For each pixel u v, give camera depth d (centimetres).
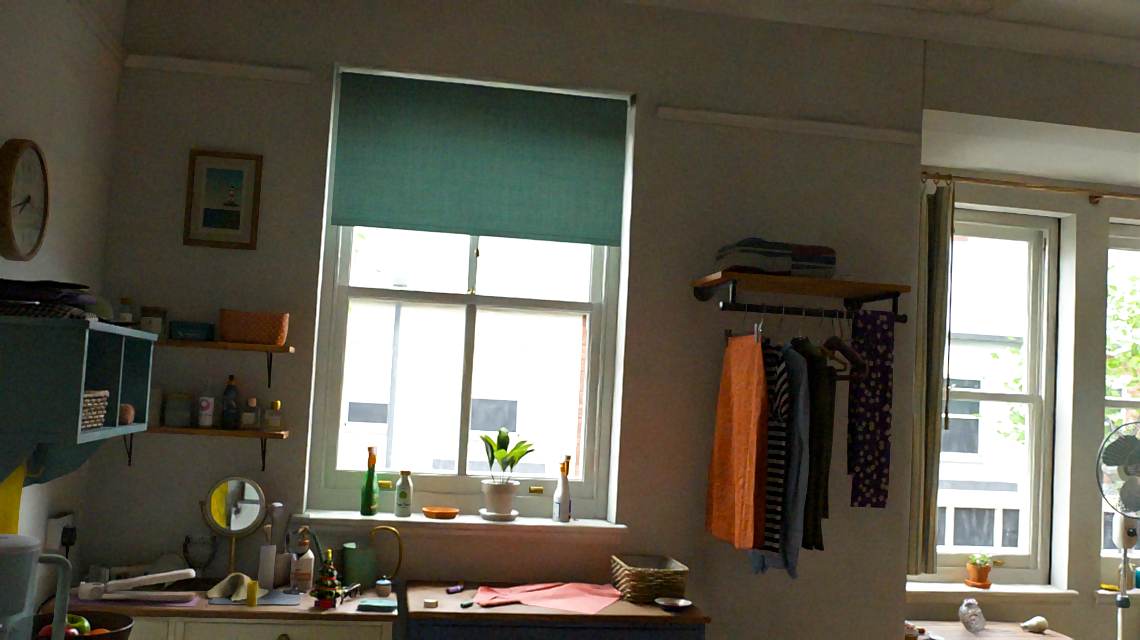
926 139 413.6
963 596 448.6
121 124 324.6
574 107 353.8
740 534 314.7
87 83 291.4
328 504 342.1
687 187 355.1
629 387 348.1
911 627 397.5
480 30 345.6
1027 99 379.1
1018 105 378.3
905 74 371.2
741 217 357.9
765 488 301.4
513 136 349.7
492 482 348.1
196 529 322.3
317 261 332.8
